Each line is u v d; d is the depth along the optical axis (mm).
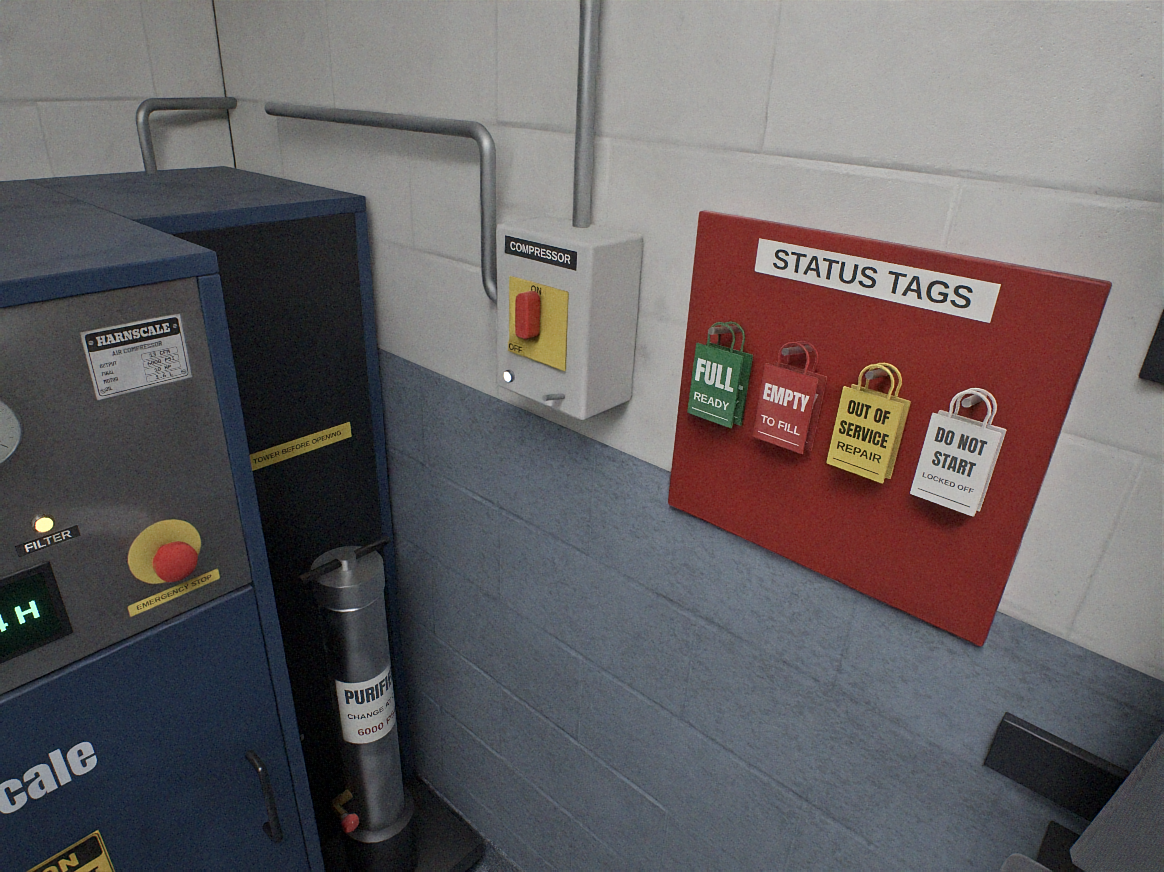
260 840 1144
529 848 1581
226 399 879
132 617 880
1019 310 638
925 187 673
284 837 1181
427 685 1667
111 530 829
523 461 1189
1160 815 465
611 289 880
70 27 1254
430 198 1147
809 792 993
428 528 1452
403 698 1680
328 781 1582
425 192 1151
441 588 1490
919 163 671
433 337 1251
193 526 902
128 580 862
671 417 958
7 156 1248
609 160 902
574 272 856
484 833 1707
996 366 664
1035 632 728
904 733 865
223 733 1027
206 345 844
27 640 792
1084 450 650
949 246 675
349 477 1366
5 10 1181
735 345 842
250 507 950
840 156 716
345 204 1184
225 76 1458
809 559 862
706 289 845
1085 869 516
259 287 1122
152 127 1401
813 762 972
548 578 1239
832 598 876
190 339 828
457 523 1376
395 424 1418
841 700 912
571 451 1105
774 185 770
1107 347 615
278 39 1295
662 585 1062
